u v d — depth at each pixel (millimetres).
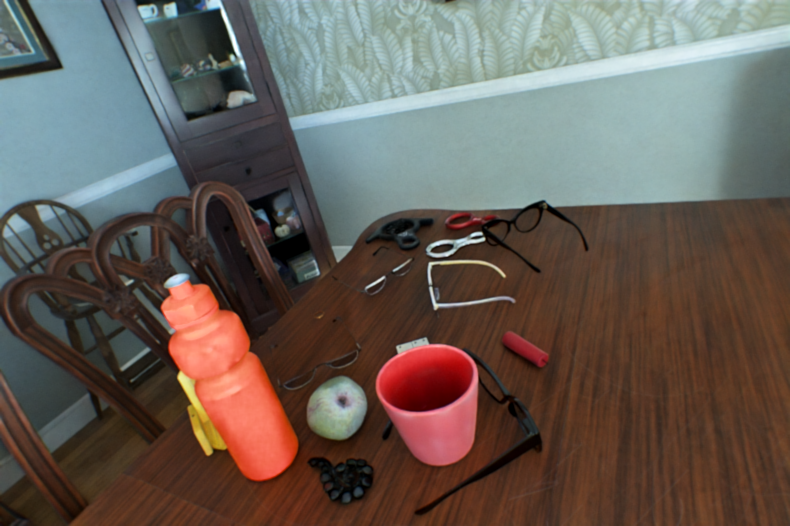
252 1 2170
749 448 417
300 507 475
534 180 2019
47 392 1846
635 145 1768
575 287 702
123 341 2116
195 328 429
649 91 1656
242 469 510
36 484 666
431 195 2295
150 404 1984
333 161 2455
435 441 447
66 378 1907
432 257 893
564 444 466
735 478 396
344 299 842
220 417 463
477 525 414
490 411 527
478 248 894
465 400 430
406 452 504
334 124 2329
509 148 1993
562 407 508
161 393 2037
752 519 365
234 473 536
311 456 531
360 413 523
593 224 868
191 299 423
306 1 2052
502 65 1830
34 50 1773
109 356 1668
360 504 461
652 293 645
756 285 608
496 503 428
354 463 498
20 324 680
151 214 921
